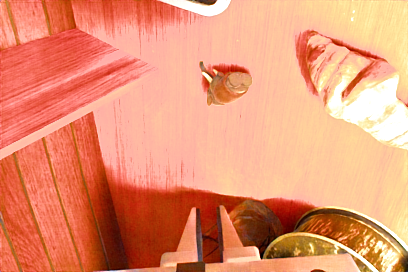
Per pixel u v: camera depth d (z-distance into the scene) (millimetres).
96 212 994
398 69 487
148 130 810
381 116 477
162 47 696
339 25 507
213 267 200
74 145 904
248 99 635
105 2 732
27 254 922
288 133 618
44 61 724
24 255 919
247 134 665
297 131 607
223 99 611
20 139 585
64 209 948
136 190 923
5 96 652
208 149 733
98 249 1030
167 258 216
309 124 590
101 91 669
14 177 849
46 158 875
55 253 963
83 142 914
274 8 548
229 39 610
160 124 781
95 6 751
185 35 656
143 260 1036
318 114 575
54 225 940
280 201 683
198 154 753
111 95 670
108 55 744
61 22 794
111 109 852
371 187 573
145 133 819
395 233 581
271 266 198
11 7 733
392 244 582
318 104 568
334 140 577
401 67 485
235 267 199
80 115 642
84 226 987
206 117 703
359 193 589
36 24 768
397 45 477
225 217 266
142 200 925
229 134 688
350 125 553
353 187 590
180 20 649
